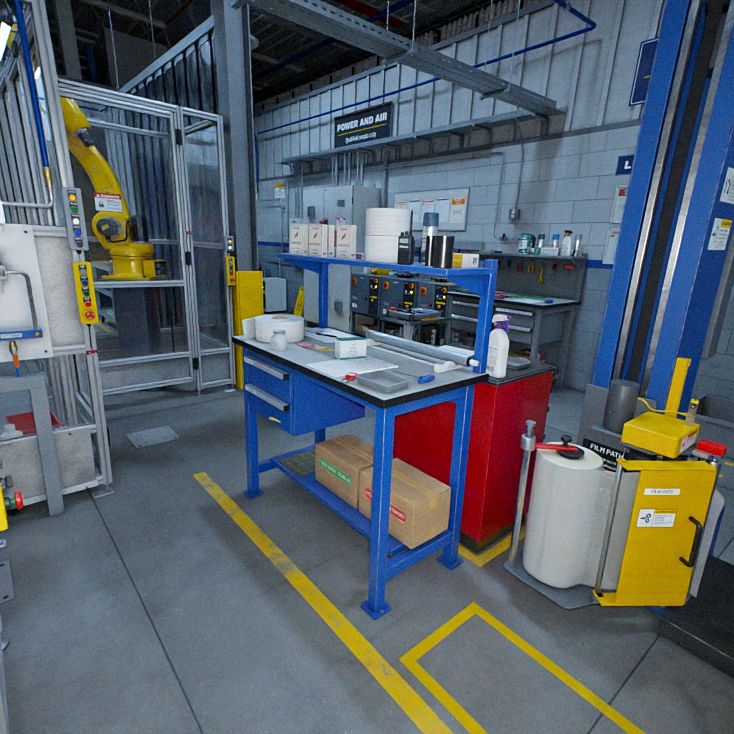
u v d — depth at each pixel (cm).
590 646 171.1
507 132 491.9
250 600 184.8
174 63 462.2
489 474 206.6
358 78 647.9
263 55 1198.6
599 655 167.7
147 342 417.3
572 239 452.3
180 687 150.1
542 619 181.7
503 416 203.1
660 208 195.6
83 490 257.9
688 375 187.5
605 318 189.7
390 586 194.6
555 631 176.5
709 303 182.6
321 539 222.7
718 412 380.4
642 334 184.8
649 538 160.9
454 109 538.2
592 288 444.4
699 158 160.8
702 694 156.3
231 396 414.0
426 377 172.1
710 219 160.4
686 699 154.2
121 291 405.1
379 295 597.0
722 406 377.8
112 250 395.0
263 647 164.5
